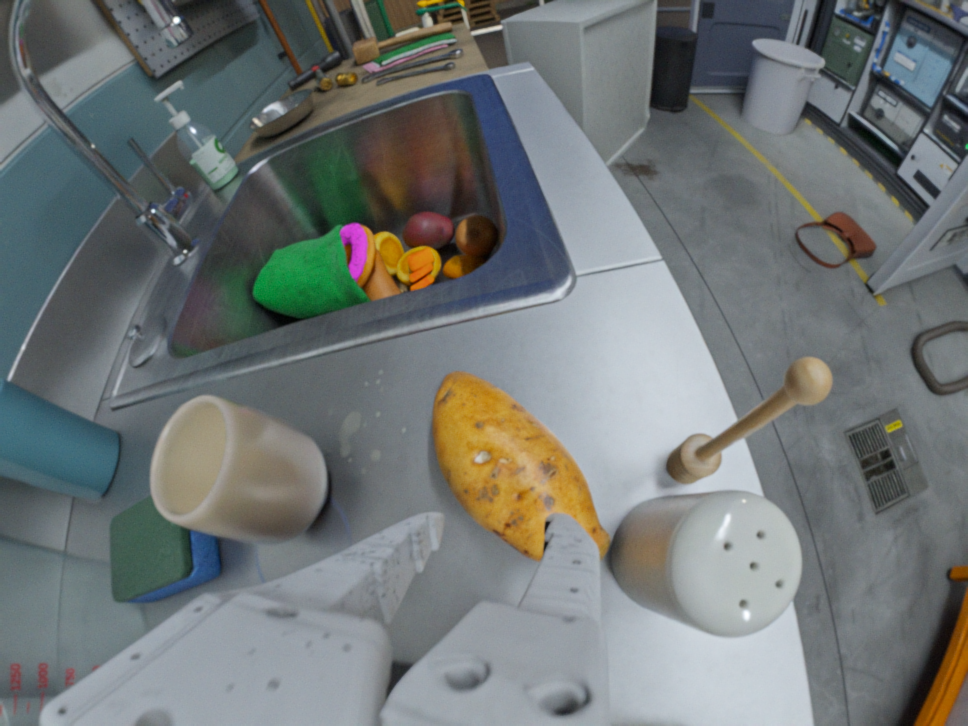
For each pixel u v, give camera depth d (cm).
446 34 66.3
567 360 20.2
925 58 78.0
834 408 87.3
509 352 21.2
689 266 124.5
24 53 11.8
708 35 152.6
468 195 59.2
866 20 103.2
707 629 7.2
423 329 23.2
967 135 73.0
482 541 16.4
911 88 95.4
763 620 6.6
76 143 21.1
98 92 28.1
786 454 85.9
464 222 44.9
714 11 138.8
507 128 33.8
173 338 30.7
